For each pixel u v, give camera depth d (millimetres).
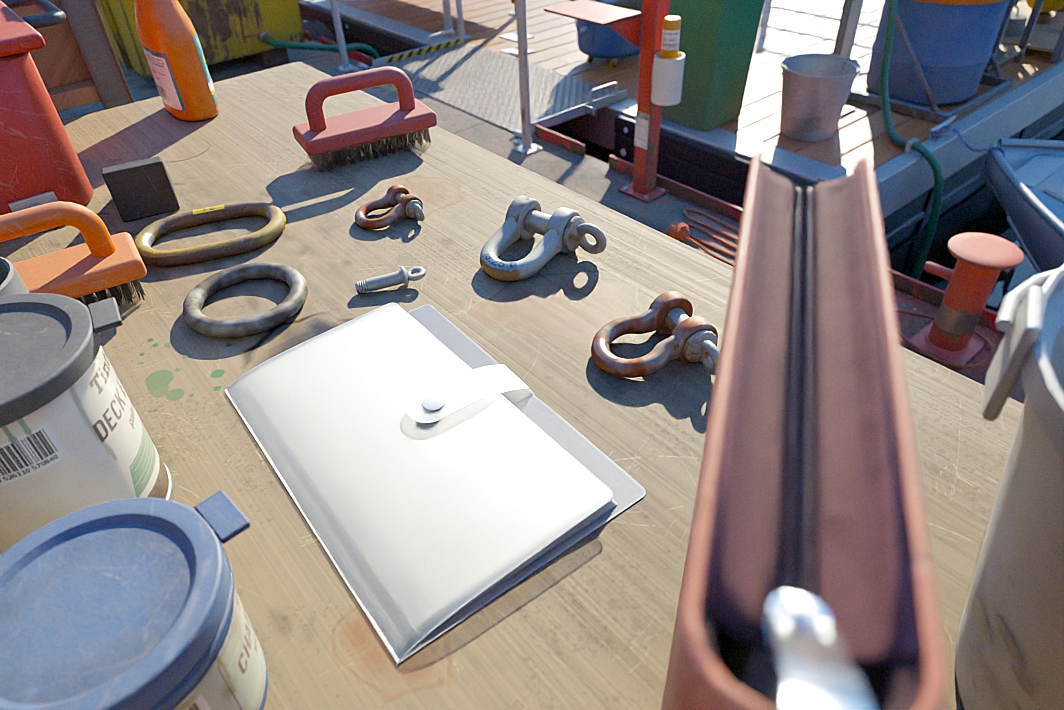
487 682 329
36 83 660
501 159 783
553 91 3433
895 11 2717
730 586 103
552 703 321
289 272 589
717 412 121
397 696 326
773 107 3179
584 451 438
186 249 626
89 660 252
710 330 487
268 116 915
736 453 121
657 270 596
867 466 119
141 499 305
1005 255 1633
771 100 3247
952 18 2859
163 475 417
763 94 3308
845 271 167
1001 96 3196
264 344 537
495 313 557
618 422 458
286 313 552
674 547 382
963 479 411
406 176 758
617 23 2160
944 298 1760
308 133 758
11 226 521
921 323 1918
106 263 559
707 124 2968
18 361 338
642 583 366
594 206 689
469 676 332
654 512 401
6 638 259
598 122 3354
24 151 670
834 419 132
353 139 763
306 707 323
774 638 90
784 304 161
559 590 365
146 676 243
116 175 673
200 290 576
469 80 3607
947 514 392
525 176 747
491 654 340
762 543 111
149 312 577
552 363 507
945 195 3452
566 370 500
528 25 4396
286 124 890
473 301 571
